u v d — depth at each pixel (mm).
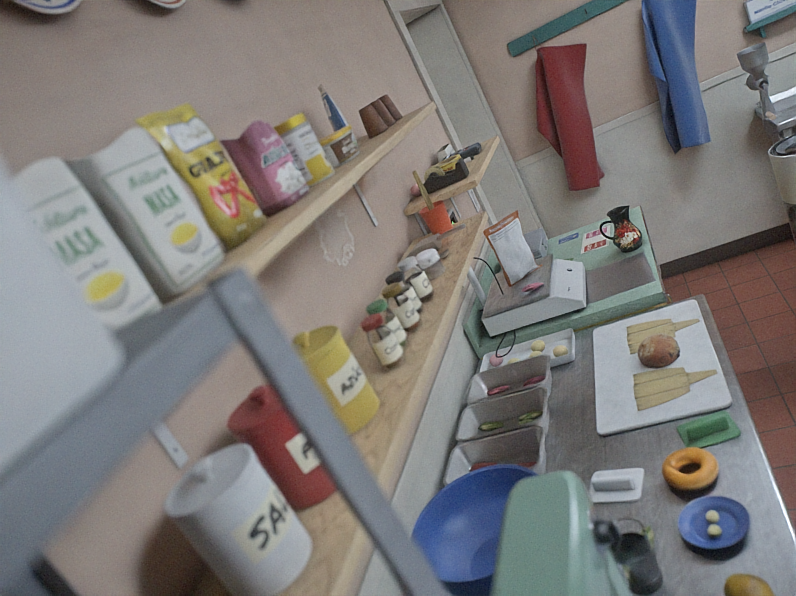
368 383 1034
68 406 277
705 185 3491
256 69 1423
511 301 2001
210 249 806
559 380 1725
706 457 1185
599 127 3494
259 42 1477
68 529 704
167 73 1133
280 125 1137
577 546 747
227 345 369
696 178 3487
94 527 733
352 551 743
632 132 3469
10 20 860
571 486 838
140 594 756
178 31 1204
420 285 1358
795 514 1994
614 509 1224
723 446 1231
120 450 283
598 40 3307
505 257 2084
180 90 1151
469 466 1561
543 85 3435
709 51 3192
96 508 743
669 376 1489
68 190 639
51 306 284
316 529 810
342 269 1473
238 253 836
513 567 758
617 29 3260
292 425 833
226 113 1259
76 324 294
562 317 1969
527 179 3743
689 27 3161
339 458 424
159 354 322
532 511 828
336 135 1251
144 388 306
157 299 703
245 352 1074
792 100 2986
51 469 252
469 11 3409
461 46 3477
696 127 3192
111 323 635
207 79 1239
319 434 413
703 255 3663
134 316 662
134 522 781
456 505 1354
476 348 2067
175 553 819
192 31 1246
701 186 3499
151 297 690
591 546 772
